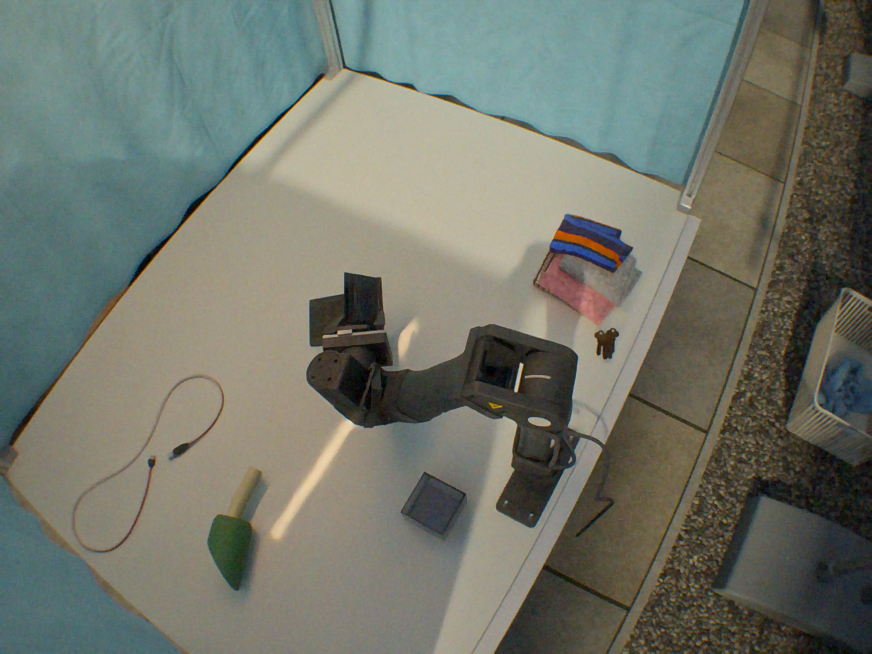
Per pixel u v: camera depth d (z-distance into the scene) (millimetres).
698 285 2022
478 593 917
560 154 1354
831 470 1667
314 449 1051
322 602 920
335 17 1418
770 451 1721
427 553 954
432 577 934
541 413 640
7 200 880
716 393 1826
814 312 1946
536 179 1320
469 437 1047
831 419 1535
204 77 1191
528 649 1503
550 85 1256
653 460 1740
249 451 1054
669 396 1834
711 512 1649
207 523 991
